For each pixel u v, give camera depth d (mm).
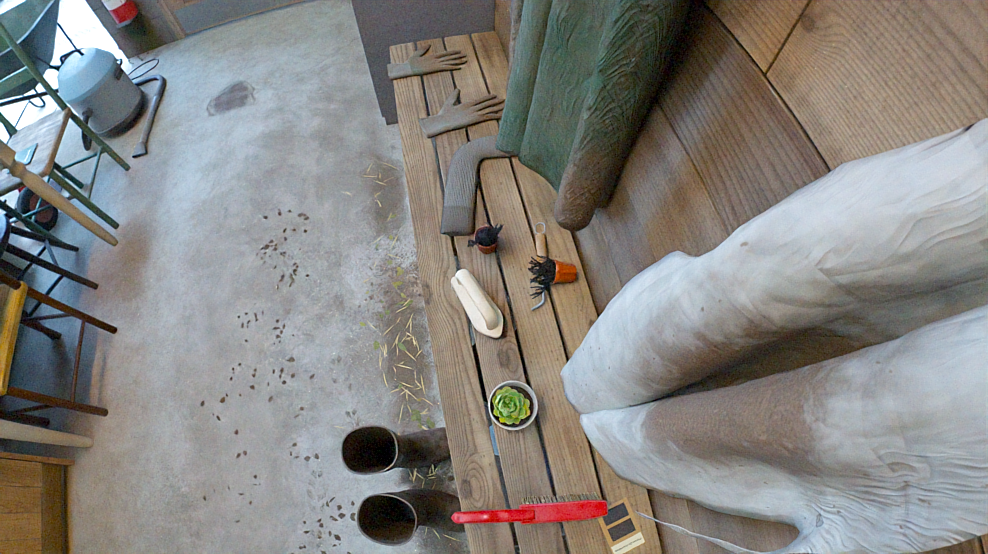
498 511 684
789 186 329
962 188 131
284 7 2158
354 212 1539
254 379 1286
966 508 135
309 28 2047
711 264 306
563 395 833
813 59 264
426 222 993
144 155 1705
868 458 197
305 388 1278
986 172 120
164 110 1830
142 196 1602
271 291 1412
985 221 127
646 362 449
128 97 1689
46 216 1481
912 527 173
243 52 1989
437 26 1328
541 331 887
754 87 340
